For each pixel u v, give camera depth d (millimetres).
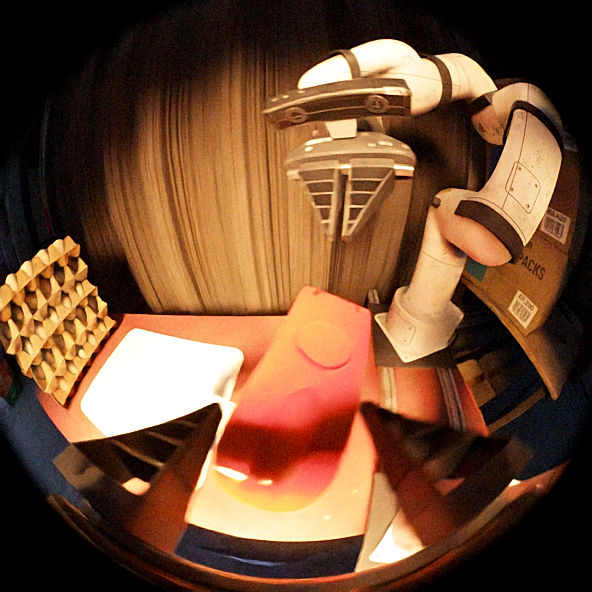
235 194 384
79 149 179
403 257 579
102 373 240
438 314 244
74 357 196
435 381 248
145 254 527
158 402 225
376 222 464
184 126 303
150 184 331
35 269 97
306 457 57
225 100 234
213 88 232
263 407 70
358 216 114
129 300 644
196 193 443
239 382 280
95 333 278
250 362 315
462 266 195
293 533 84
